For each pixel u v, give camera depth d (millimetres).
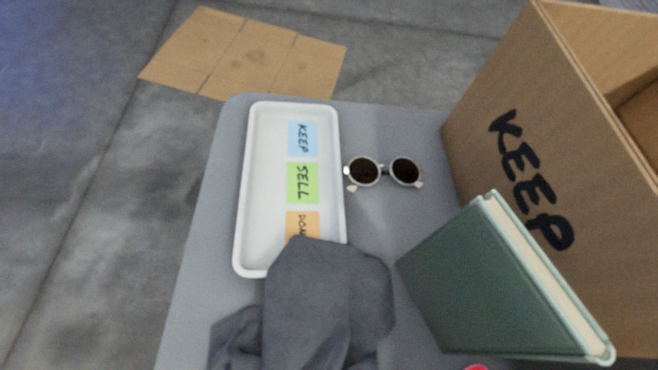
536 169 324
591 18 360
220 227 402
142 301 994
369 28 1951
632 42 392
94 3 1701
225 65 1593
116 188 1175
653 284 215
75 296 975
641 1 2281
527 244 217
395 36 1947
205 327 342
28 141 1223
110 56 1517
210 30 1717
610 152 248
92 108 1346
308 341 324
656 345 212
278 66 1646
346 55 1781
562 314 192
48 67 1427
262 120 498
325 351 327
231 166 451
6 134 1225
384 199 460
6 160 1170
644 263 221
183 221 1147
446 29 2073
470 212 241
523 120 345
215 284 366
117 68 1483
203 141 1340
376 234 429
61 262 1018
